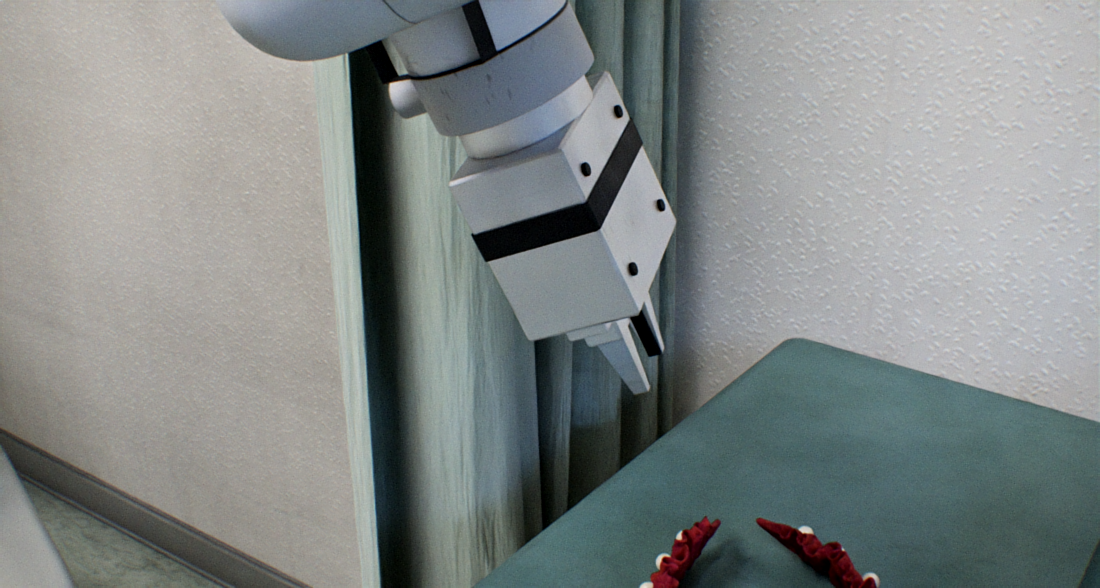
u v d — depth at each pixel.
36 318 1.843
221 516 1.733
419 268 0.869
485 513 0.942
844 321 1.076
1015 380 1.004
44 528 1.097
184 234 1.569
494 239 0.580
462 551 0.954
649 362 1.085
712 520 0.819
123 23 1.501
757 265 1.108
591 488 1.084
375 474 1.011
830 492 0.845
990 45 0.929
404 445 0.964
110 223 1.653
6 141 1.734
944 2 0.938
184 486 1.762
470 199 0.574
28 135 1.697
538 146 0.564
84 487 1.904
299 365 1.523
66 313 1.790
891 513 0.823
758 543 0.796
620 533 0.807
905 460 0.878
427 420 0.918
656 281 1.058
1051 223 0.946
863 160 1.017
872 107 0.998
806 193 1.057
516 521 0.955
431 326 0.882
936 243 1.005
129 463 1.827
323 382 1.507
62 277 1.765
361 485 0.926
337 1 0.463
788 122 1.045
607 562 0.781
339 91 0.807
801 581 0.762
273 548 1.685
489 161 0.575
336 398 1.503
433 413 0.911
